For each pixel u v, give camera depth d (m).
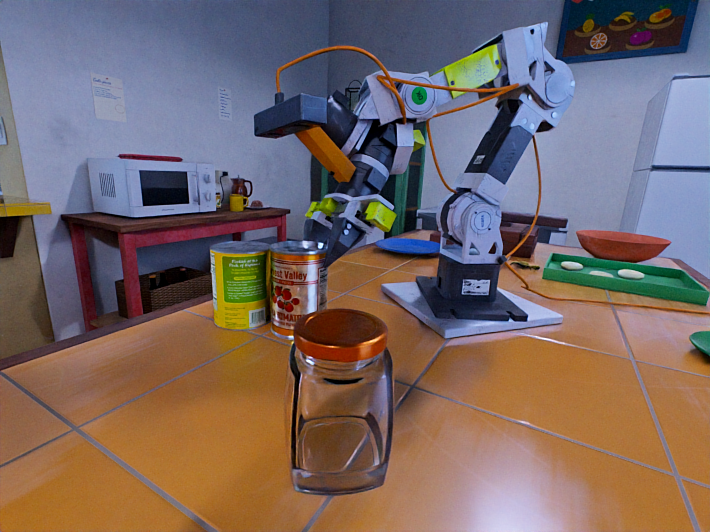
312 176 3.428
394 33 3.012
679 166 1.799
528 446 0.279
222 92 2.416
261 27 2.618
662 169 1.833
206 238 2.498
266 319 0.478
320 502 0.224
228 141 2.528
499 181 0.506
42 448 0.257
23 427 0.277
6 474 0.235
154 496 0.224
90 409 0.300
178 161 1.912
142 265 2.136
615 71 2.358
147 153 2.057
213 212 2.068
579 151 2.540
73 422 0.284
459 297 0.537
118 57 1.853
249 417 0.299
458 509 0.224
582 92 2.466
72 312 1.857
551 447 0.279
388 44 3.054
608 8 2.300
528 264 0.840
